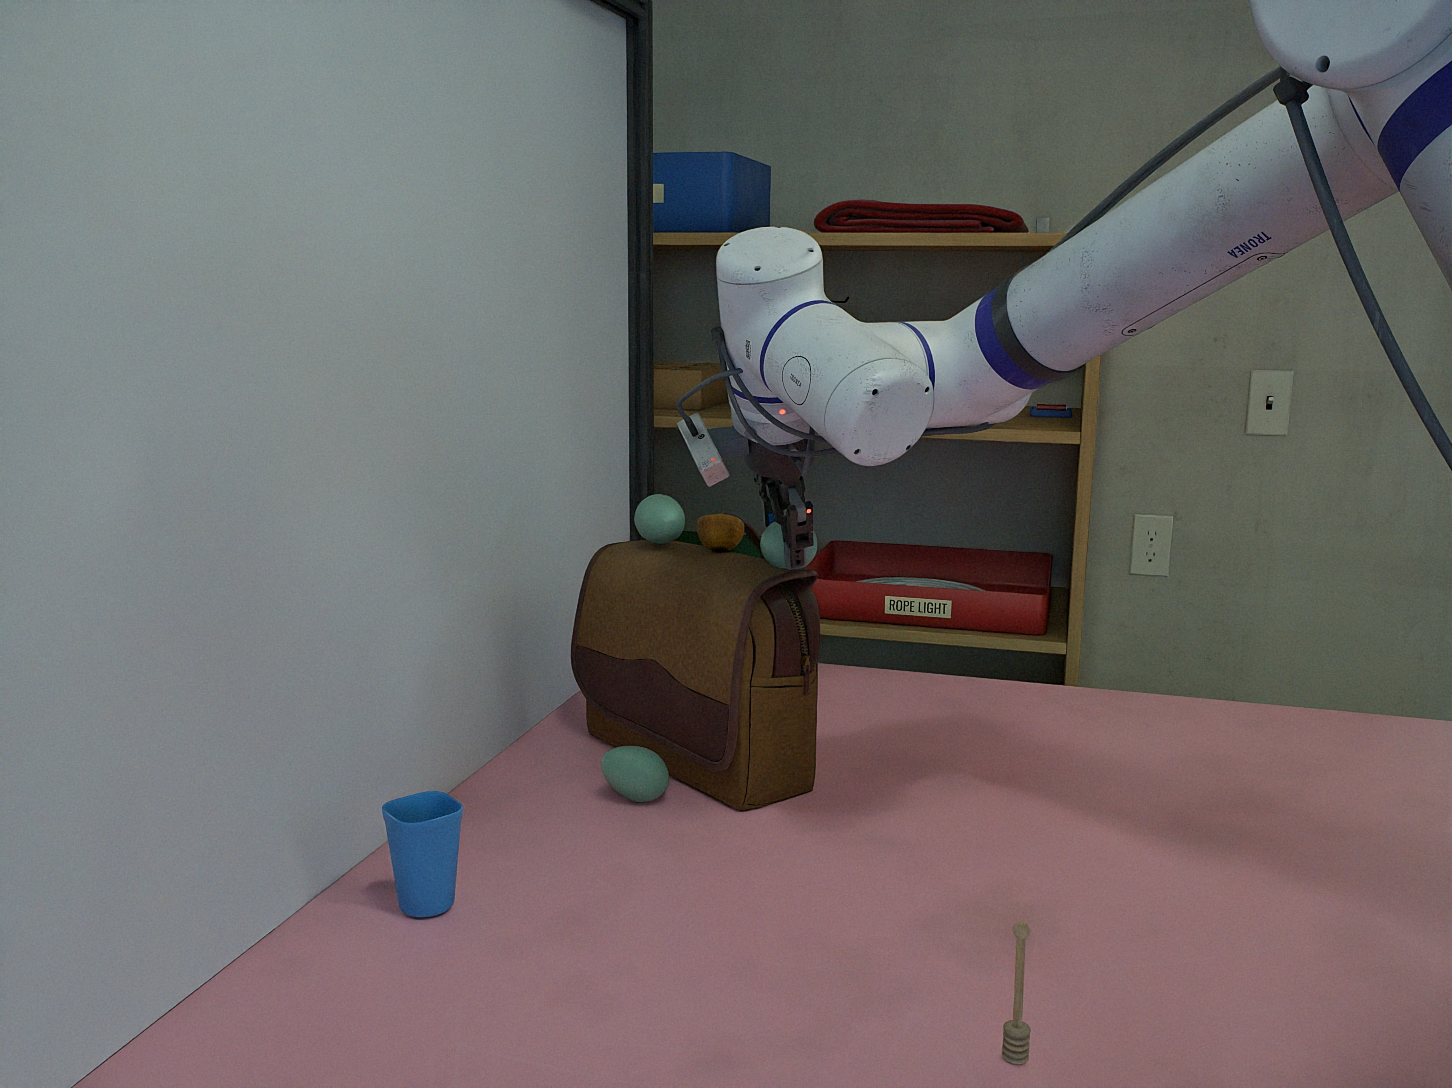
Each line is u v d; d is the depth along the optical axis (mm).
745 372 1228
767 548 1407
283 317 1104
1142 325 1038
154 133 941
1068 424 2092
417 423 1334
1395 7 626
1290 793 1478
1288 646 2356
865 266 2418
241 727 1086
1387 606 2299
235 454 1055
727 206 2113
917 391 1097
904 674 1908
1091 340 1064
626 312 1898
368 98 1207
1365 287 672
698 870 1273
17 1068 875
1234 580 2358
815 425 1128
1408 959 1117
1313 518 2301
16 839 861
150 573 968
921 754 1588
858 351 1099
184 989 1038
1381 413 2239
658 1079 941
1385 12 630
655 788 1415
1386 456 2250
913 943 1137
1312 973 1093
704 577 1433
